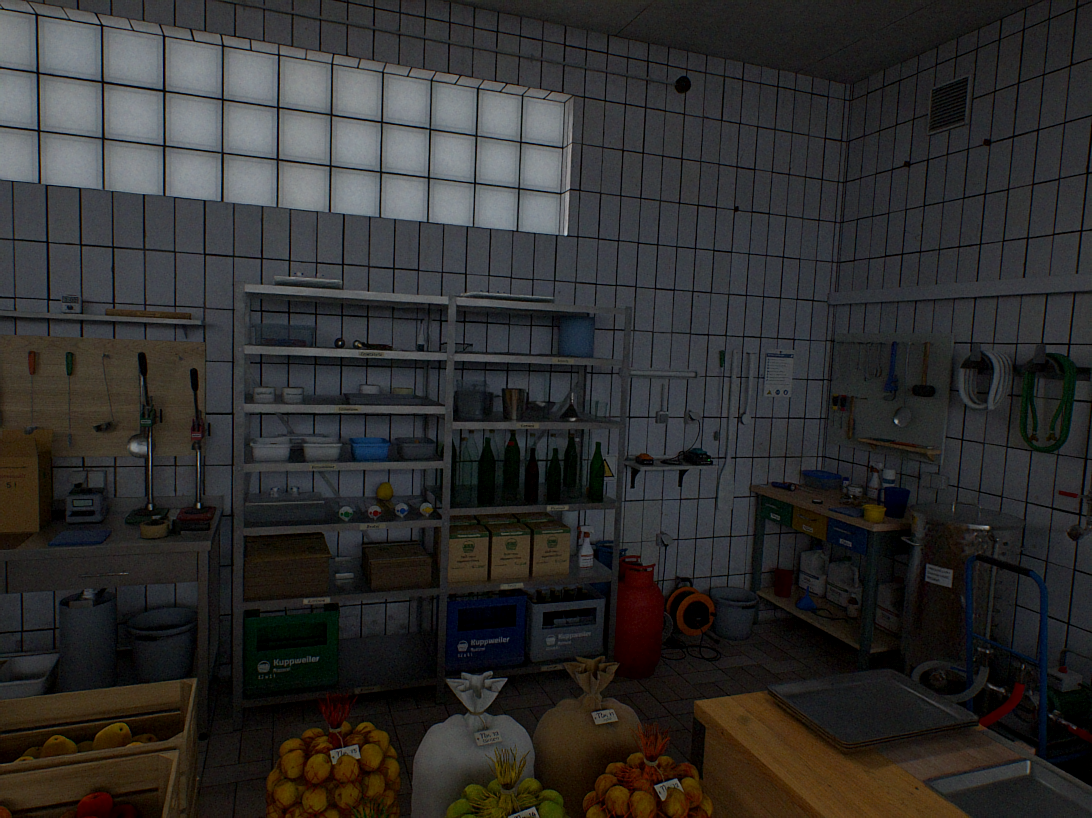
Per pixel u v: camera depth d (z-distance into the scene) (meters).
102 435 3.330
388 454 3.443
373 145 3.751
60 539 2.839
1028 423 3.457
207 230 3.411
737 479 4.559
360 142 3.728
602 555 4.056
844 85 4.547
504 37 3.797
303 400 3.202
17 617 3.300
